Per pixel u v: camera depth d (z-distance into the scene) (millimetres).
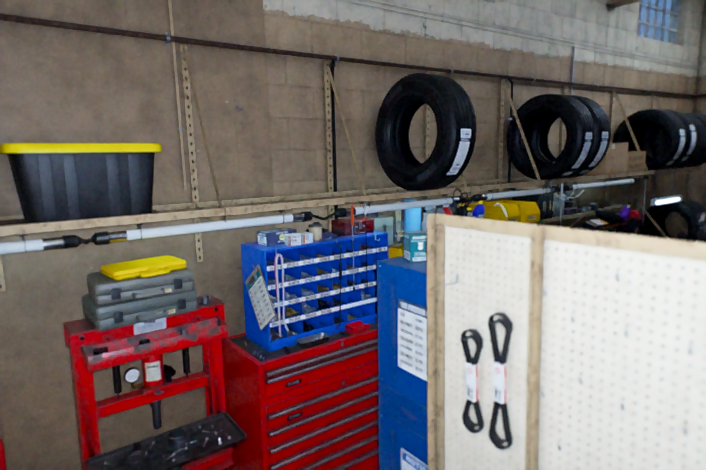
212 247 2995
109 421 2761
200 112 2865
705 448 1060
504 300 1423
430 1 3829
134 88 2649
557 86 4931
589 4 5089
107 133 2596
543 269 1310
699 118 5803
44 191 2099
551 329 1313
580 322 1246
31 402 2533
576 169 4209
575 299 1249
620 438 1204
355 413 2995
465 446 1613
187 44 2784
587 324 1232
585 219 5526
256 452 2703
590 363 1238
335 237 3034
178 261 2396
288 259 2880
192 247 2923
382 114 3525
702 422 1058
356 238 3026
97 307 2156
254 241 3154
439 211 3797
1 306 2414
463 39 4086
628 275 1140
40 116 2421
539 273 1301
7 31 2317
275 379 2608
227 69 2932
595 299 1208
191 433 2497
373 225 3187
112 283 2187
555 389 1324
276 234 2823
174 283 2320
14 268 2427
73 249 2563
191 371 3004
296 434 2754
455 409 1630
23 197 2093
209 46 2856
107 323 2168
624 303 1155
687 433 1083
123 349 2148
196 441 2433
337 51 3383
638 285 1126
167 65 2733
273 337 2783
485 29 4218
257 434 2666
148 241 2773
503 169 4584
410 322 1901
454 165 3162
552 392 1333
